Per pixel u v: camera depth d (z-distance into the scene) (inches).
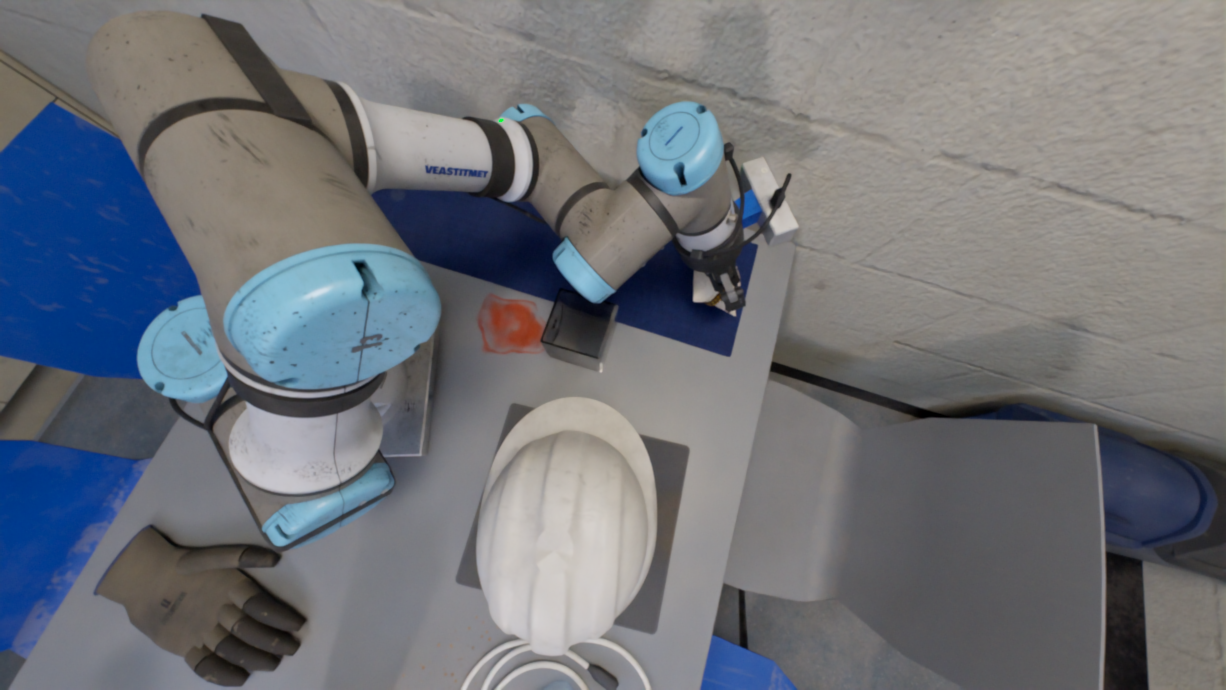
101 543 17.78
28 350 21.96
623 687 17.02
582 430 18.93
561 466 14.46
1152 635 40.22
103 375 24.96
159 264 26.52
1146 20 11.29
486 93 21.62
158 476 18.61
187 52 6.09
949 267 23.09
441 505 18.71
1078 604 16.68
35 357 22.23
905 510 25.56
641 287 22.09
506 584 13.26
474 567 17.91
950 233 20.71
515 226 22.84
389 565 17.95
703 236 13.85
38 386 44.26
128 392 47.31
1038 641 17.36
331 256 5.32
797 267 27.78
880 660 42.58
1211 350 22.78
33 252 21.54
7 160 20.05
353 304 5.45
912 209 20.02
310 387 6.36
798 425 31.70
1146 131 13.79
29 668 16.45
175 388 11.19
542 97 20.67
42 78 36.70
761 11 14.01
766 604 43.64
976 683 18.66
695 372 20.92
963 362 33.09
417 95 23.45
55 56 32.40
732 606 43.47
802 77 15.68
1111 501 29.97
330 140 7.38
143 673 16.54
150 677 16.51
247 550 17.21
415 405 19.24
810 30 14.09
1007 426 21.39
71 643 16.73
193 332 11.64
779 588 28.32
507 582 13.28
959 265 22.68
